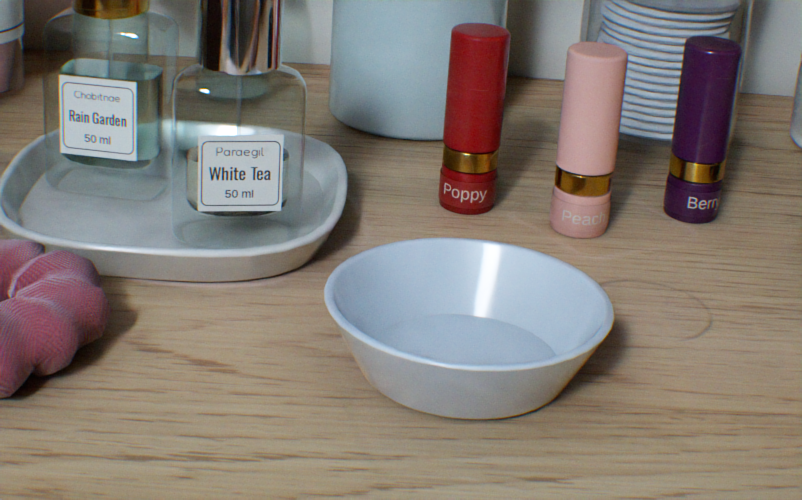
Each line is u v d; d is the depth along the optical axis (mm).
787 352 442
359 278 429
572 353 383
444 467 372
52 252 425
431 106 588
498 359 420
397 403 401
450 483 365
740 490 369
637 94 598
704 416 403
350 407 397
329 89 617
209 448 373
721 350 441
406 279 441
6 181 495
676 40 585
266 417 389
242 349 424
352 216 520
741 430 397
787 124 648
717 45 513
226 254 452
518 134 611
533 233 515
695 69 512
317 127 604
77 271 422
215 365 414
